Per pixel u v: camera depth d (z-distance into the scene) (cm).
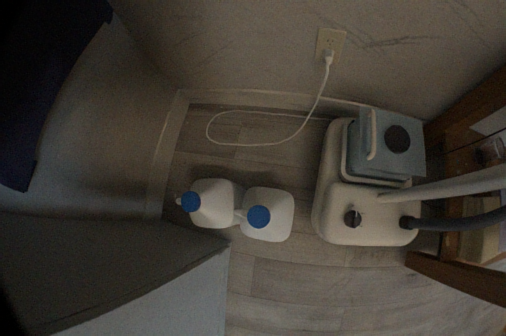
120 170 41.6
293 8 29.7
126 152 43.7
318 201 49.7
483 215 17.9
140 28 30.1
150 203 56.8
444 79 37.0
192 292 29.3
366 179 46.0
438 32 24.2
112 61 28.6
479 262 29.0
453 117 42.8
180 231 55.9
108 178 36.4
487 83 25.8
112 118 35.2
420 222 31.8
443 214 62.6
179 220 63.8
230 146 70.5
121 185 42.3
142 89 45.2
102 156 33.4
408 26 26.6
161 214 64.0
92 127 28.1
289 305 56.3
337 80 52.7
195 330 28.7
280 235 43.8
